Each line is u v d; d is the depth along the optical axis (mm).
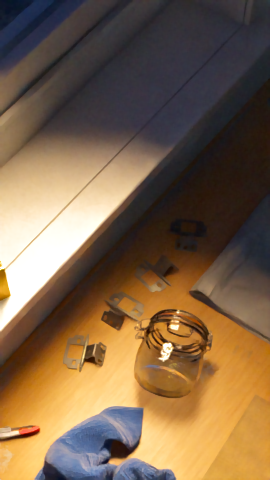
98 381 1336
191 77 1314
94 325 1376
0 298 1159
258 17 1359
